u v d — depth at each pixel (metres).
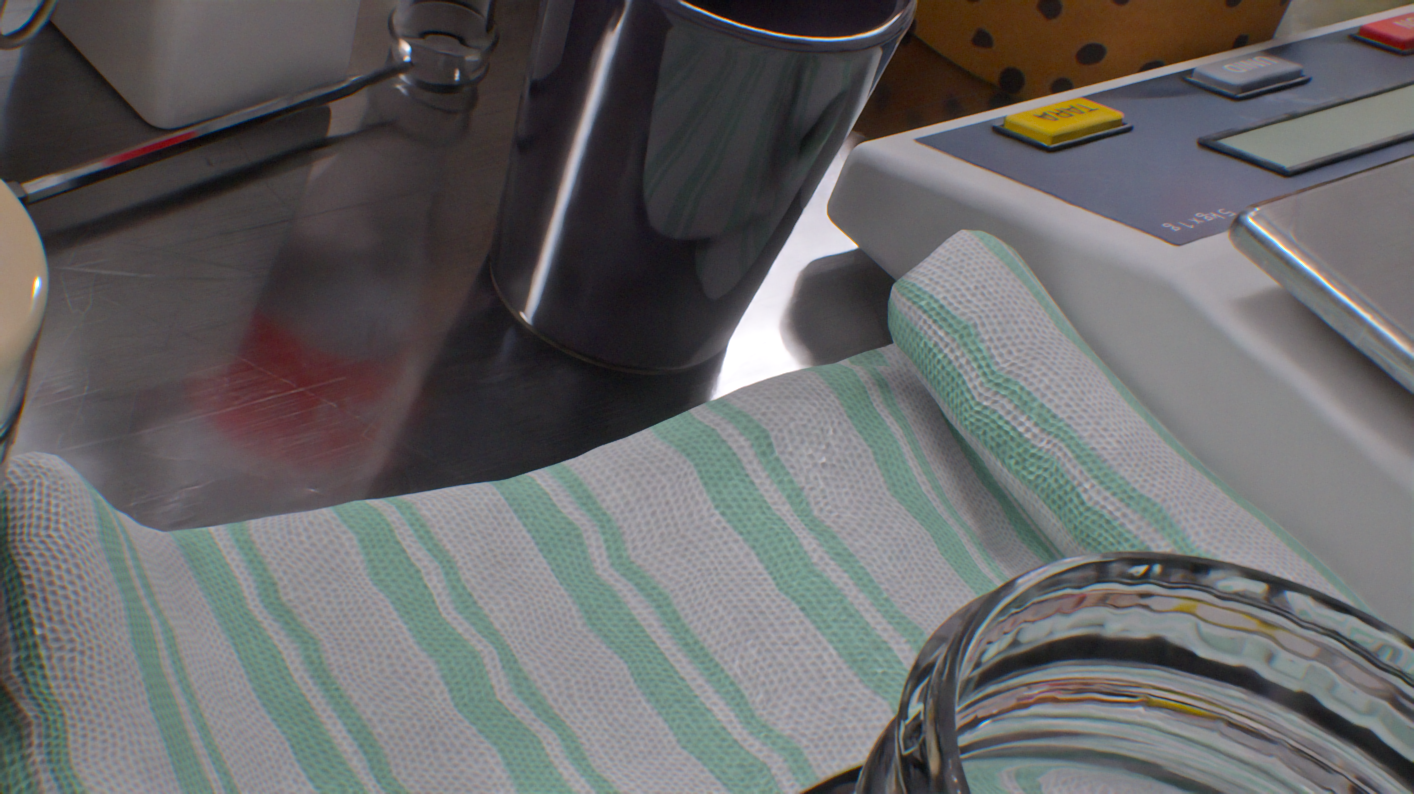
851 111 0.610
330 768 0.518
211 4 0.636
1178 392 0.634
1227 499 0.588
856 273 0.696
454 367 0.622
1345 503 0.611
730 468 0.593
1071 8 0.766
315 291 0.627
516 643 0.557
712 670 0.563
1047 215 0.653
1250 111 0.731
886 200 0.680
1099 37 0.769
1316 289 0.609
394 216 0.656
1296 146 0.709
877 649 0.565
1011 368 0.599
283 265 0.631
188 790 0.484
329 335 0.617
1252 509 0.592
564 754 0.538
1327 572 0.584
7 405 0.459
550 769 0.534
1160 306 0.633
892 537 0.588
